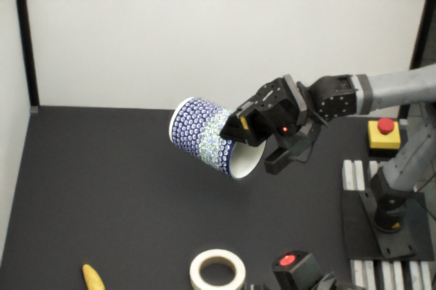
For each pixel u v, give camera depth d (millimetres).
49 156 2218
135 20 2129
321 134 2293
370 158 2246
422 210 2083
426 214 2076
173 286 1986
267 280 2003
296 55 2197
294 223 2108
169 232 2081
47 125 2285
